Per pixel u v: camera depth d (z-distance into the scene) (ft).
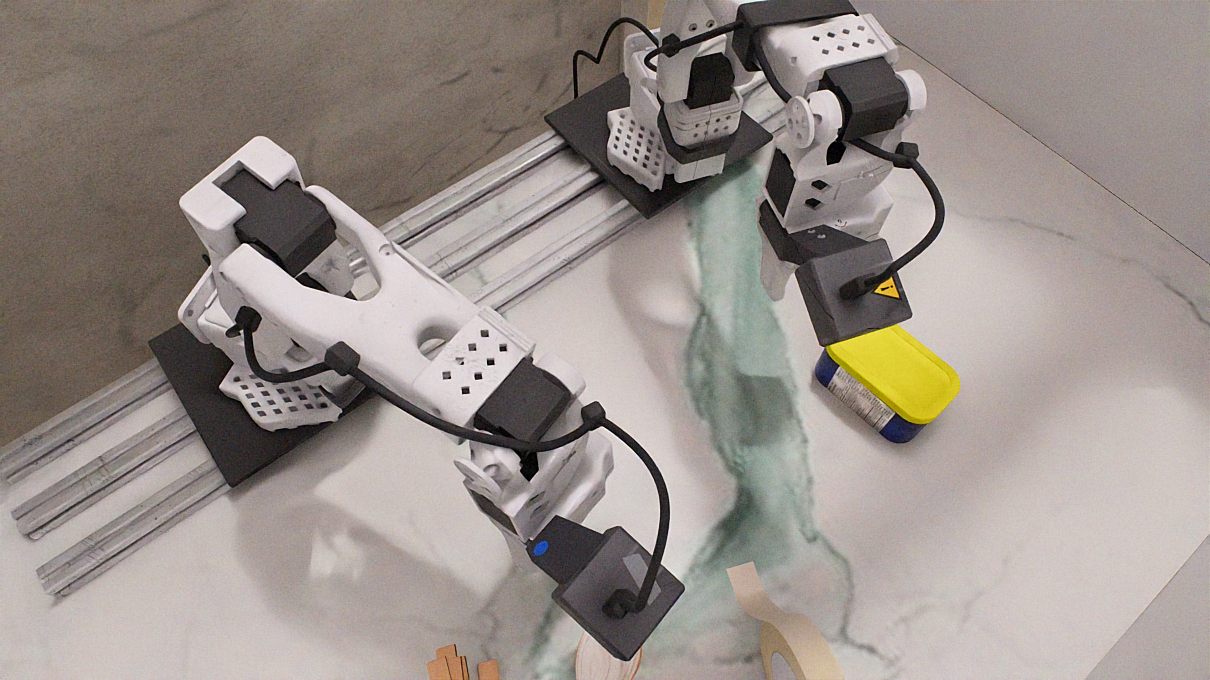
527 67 4.698
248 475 1.727
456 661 1.566
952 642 1.628
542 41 4.620
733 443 1.848
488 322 1.062
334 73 3.844
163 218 3.800
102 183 3.457
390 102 4.209
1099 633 1.634
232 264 1.052
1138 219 2.176
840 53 1.180
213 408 1.799
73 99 3.112
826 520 1.757
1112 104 2.074
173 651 1.620
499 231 2.071
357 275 2.067
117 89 3.201
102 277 3.810
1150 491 1.787
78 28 2.934
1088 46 2.039
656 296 2.050
